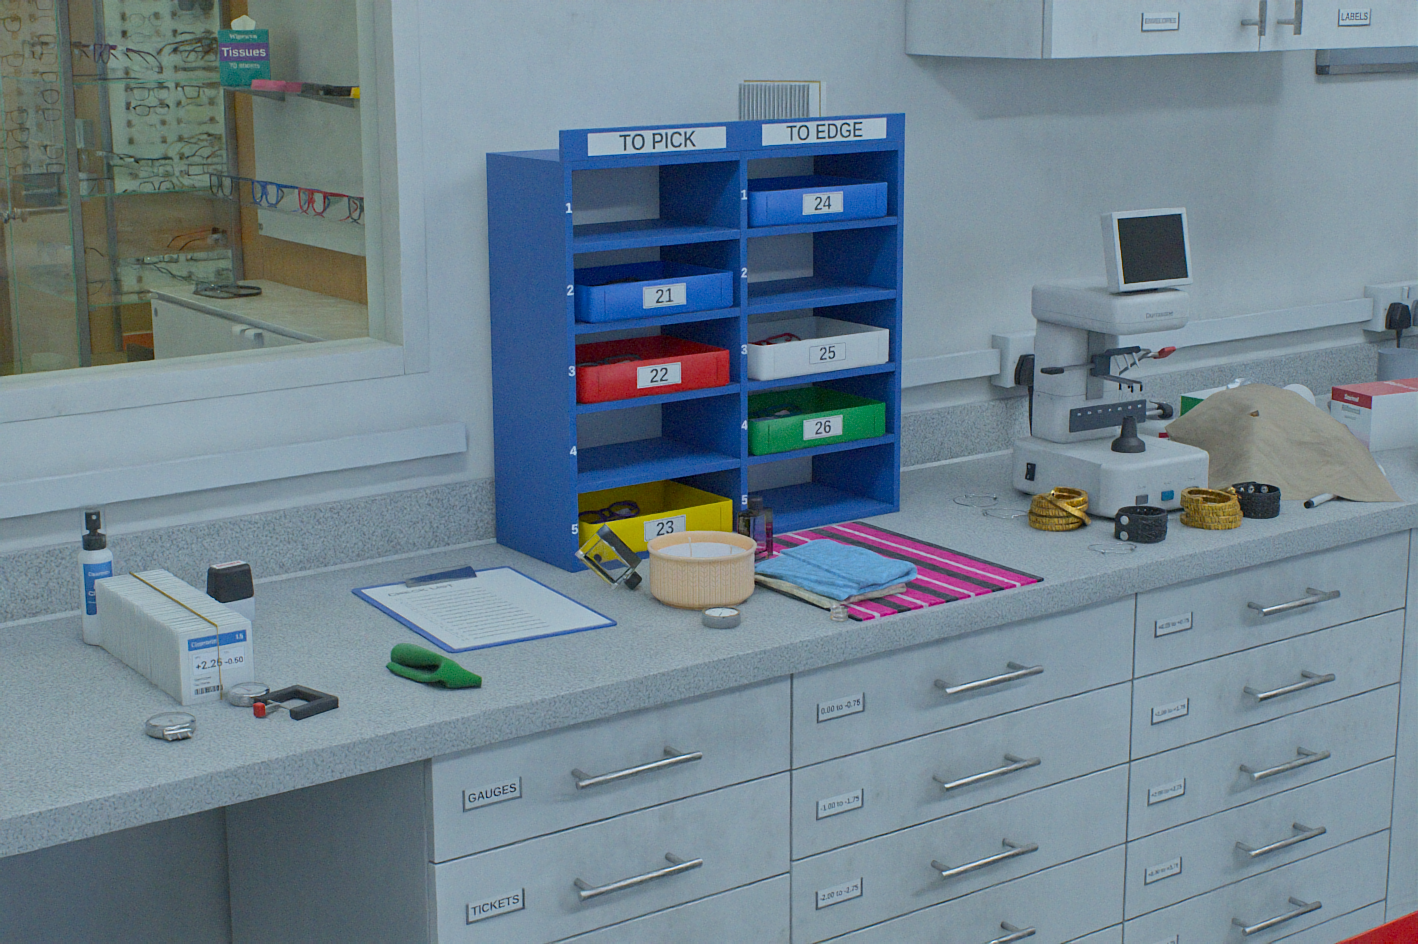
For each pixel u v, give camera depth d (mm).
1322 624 3261
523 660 2553
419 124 2931
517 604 2766
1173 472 3210
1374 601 3326
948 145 3488
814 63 3303
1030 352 3614
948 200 3508
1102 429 3343
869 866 2801
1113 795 3053
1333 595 3194
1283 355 4044
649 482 3179
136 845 2875
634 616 2727
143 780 2176
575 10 3044
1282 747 3256
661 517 2993
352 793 2560
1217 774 3178
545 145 3053
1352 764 3365
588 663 2540
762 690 2644
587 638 2637
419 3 2902
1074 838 3021
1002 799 2929
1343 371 4138
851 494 3310
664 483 3193
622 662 2543
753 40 3230
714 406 3096
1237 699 3175
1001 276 3605
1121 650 3010
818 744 2713
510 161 2915
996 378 3619
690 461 3046
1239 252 3936
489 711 2382
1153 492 3196
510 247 2945
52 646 2617
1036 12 3158
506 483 3038
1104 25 3198
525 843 2478
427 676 2457
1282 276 4017
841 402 3281
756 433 3068
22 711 2384
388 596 2805
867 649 2692
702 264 3074
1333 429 3375
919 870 2855
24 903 2798
